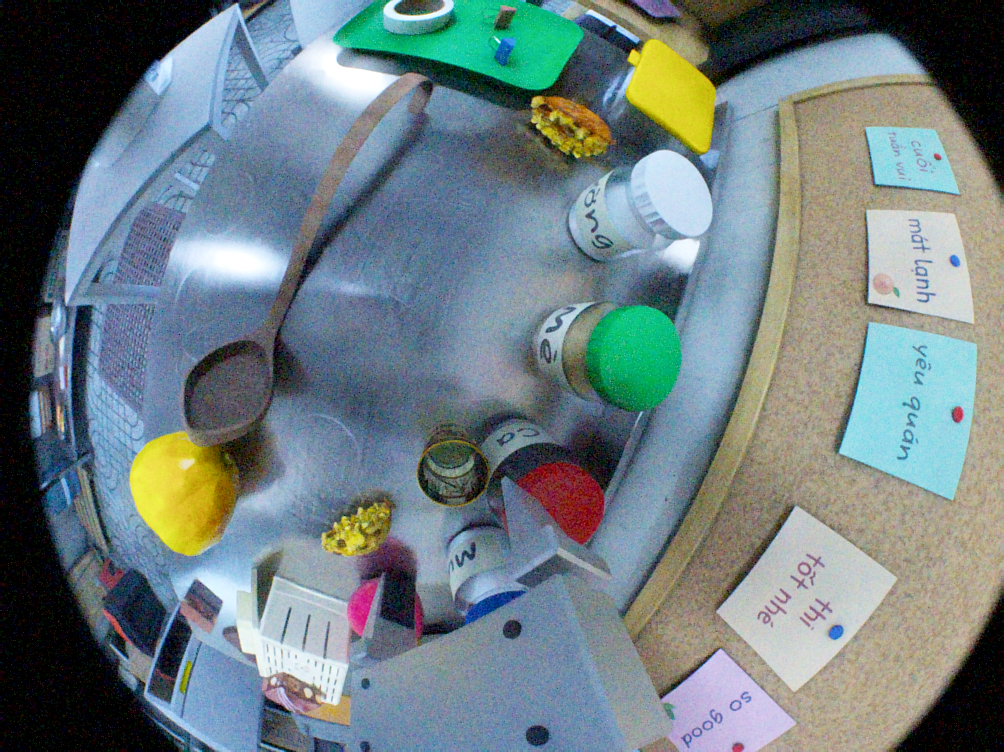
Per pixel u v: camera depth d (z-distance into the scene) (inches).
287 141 5.79
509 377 10.42
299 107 5.45
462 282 9.24
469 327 9.62
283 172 6.14
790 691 2.64
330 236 7.43
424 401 9.59
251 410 6.17
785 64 5.59
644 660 6.15
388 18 4.51
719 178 9.65
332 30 4.26
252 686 20.89
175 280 5.19
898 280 3.23
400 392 9.26
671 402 9.83
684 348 10.00
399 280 8.55
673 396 9.83
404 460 9.70
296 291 7.41
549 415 11.22
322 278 7.65
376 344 8.71
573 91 8.72
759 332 6.76
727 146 9.74
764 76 7.14
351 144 5.50
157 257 18.39
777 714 2.45
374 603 5.18
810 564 3.91
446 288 9.11
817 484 4.53
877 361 3.75
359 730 2.36
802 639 3.19
